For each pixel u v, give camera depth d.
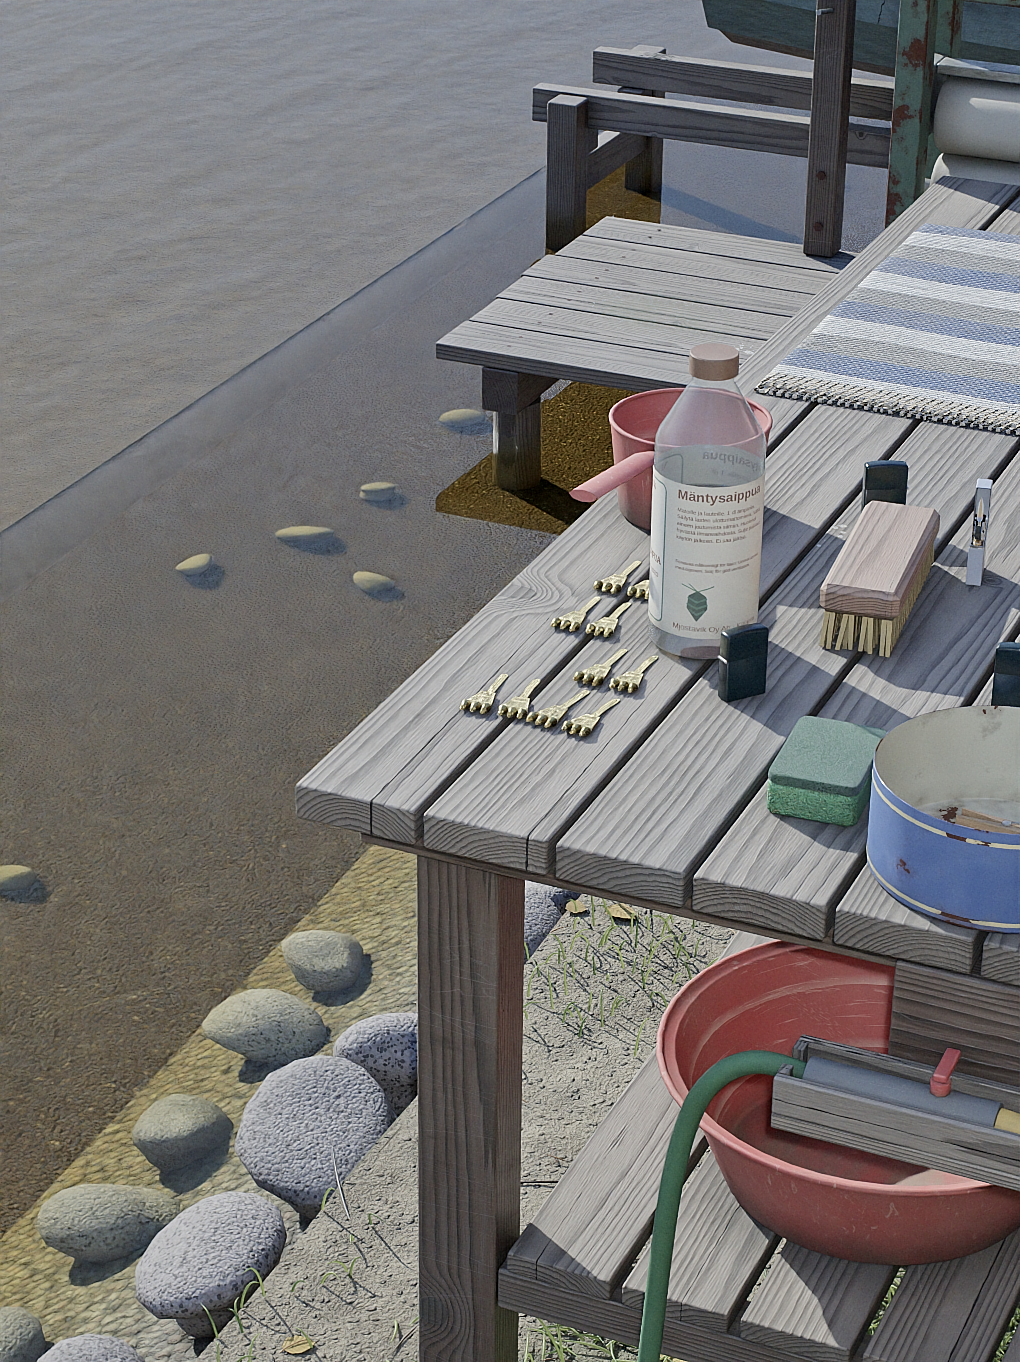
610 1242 2.452
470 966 2.328
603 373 5.174
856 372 2.860
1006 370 2.870
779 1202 2.412
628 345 5.287
